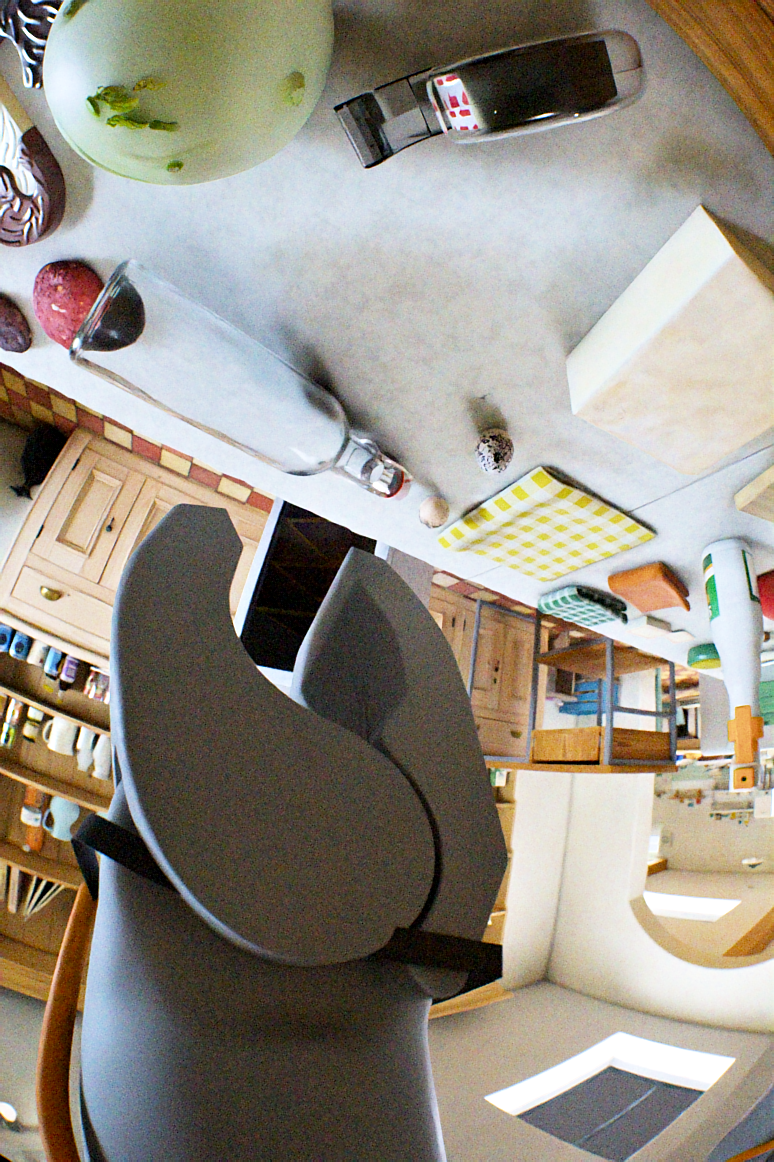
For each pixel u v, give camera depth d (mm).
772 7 56
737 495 304
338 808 61
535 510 359
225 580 93
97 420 1651
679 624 566
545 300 208
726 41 75
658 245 169
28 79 90
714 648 616
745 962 1331
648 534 370
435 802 70
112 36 57
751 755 258
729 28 71
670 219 157
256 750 63
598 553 409
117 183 161
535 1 91
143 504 1808
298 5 73
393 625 110
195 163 111
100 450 1752
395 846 59
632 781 2659
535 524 382
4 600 1290
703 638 611
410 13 101
